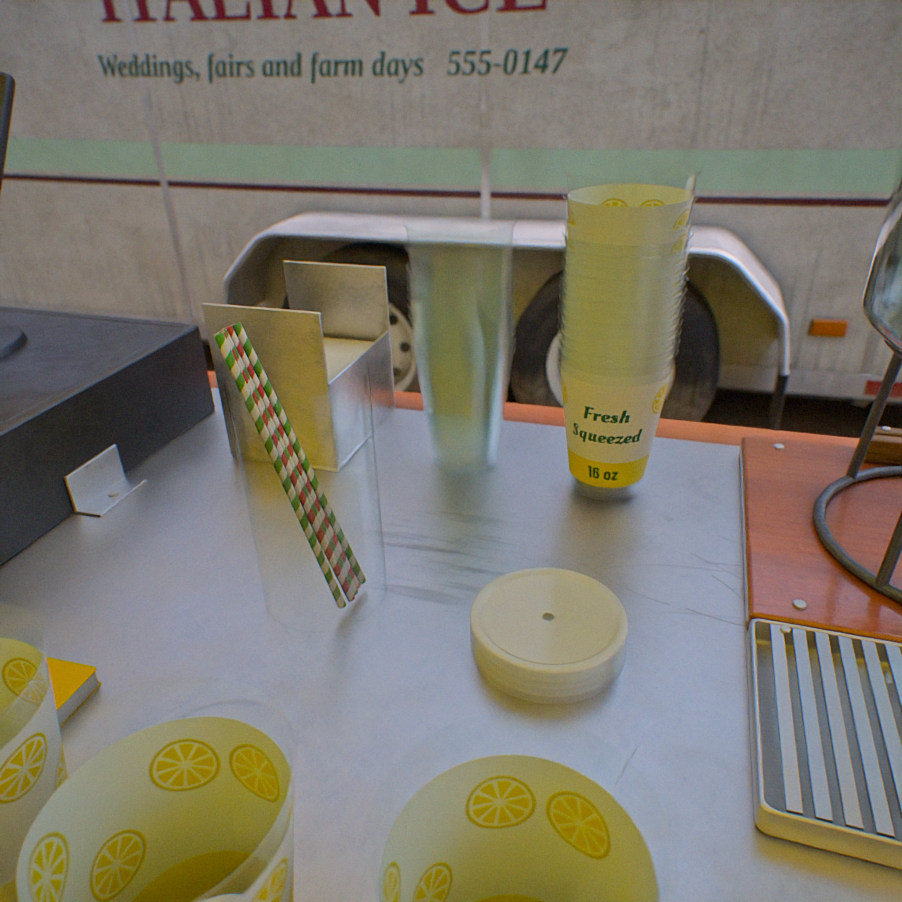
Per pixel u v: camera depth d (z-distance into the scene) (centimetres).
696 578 54.2
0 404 60.6
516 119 234.1
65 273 313.0
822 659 44.7
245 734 29.8
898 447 63.0
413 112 242.2
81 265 308.8
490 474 67.8
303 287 77.0
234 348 45.9
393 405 80.1
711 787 39.4
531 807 28.8
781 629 46.7
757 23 205.6
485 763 28.0
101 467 65.8
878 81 204.0
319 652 48.6
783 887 34.9
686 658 47.4
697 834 37.2
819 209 221.5
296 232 243.1
